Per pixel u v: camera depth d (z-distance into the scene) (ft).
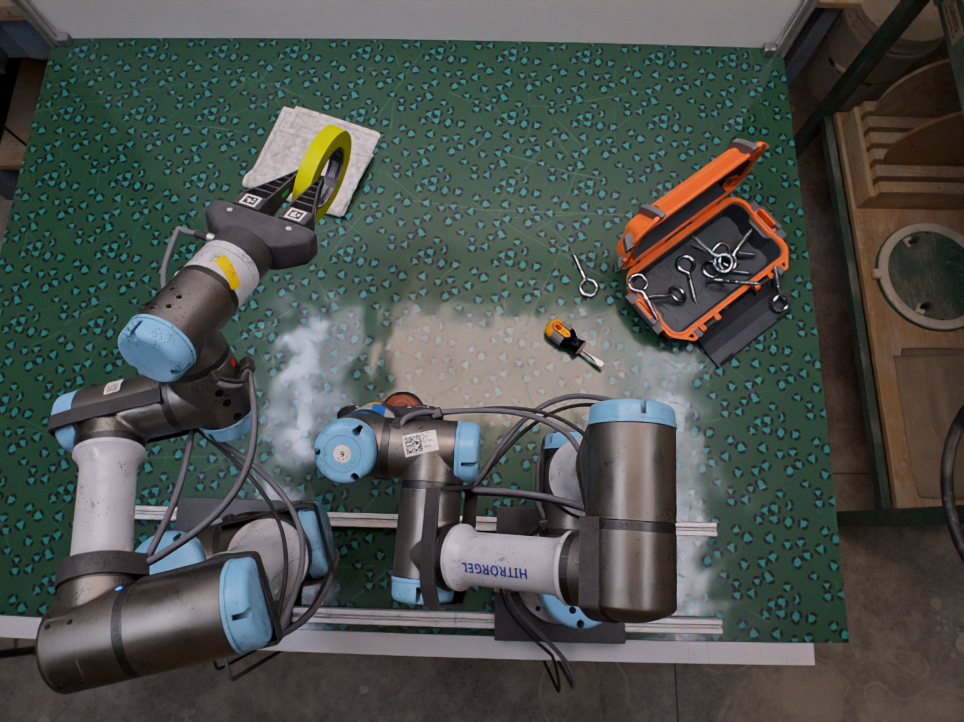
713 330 3.301
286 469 3.180
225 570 1.678
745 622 2.982
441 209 3.536
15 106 6.496
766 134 3.645
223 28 3.764
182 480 2.014
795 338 3.334
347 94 3.731
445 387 3.281
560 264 3.448
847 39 6.369
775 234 3.329
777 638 2.963
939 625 5.723
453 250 3.473
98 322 3.384
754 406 3.244
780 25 3.618
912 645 5.683
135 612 1.620
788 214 3.516
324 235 3.502
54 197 3.577
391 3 3.557
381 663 5.686
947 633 5.705
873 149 5.567
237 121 3.691
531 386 3.279
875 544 5.911
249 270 2.049
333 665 5.684
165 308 1.805
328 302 3.402
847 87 5.673
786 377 3.281
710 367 3.297
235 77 3.769
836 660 5.659
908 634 5.707
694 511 3.114
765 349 3.320
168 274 3.450
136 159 3.633
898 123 5.633
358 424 2.090
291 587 2.289
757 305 3.359
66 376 3.309
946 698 5.566
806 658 2.948
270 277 3.441
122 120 3.701
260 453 3.201
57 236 3.514
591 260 3.453
